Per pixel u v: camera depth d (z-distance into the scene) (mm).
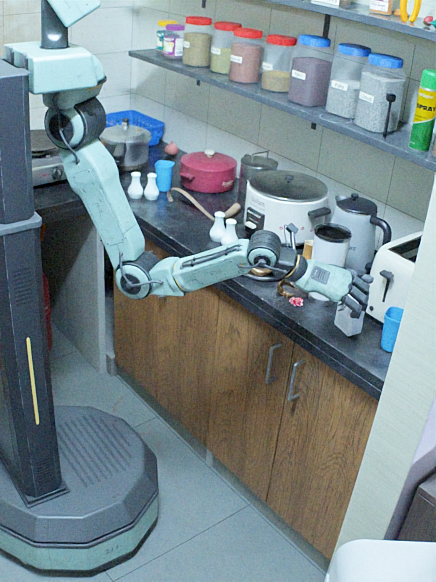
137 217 2163
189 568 1944
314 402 1744
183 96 2648
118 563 1936
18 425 1654
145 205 2231
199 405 2229
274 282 1843
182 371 2256
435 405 1353
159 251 2158
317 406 1738
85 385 2673
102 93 2807
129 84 2875
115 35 2713
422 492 1490
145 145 2491
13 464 1804
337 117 1817
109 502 1833
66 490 1846
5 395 1643
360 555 1018
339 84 1786
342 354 1574
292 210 1936
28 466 1730
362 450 1642
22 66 1299
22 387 1588
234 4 2260
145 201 2260
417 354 1336
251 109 2352
